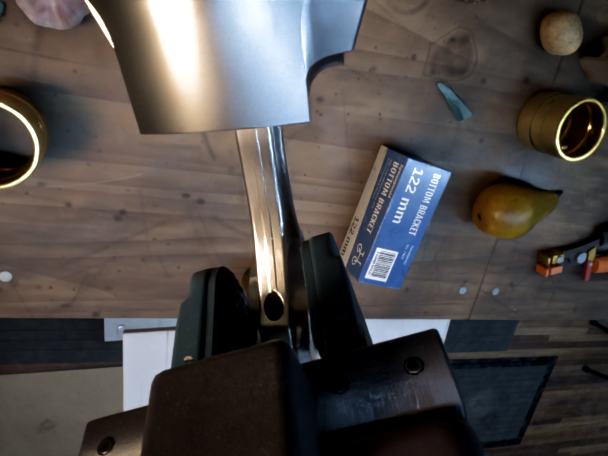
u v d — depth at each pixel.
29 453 1.608
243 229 0.566
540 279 0.758
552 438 2.570
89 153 0.482
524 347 2.213
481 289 0.725
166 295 0.567
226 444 0.090
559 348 2.298
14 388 1.505
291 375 0.099
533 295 0.767
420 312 0.704
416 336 0.119
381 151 0.576
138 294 0.555
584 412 2.573
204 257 0.564
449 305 0.717
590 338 2.344
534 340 2.217
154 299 0.564
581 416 2.578
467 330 2.045
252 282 0.179
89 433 0.128
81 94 0.460
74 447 1.654
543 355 2.279
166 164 0.510
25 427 1.567
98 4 0.103
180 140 0.505
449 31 0.554
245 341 0.178
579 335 2.308
